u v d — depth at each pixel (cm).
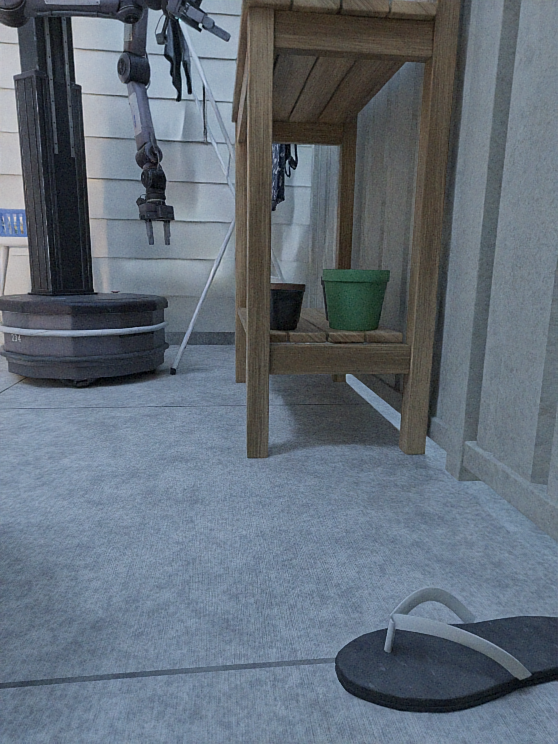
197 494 86.7
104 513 79.7
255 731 43.2
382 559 68.4
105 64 220.9
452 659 49.4
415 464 101.6
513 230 79.7
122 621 55.9
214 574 64.5
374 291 107.0
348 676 47.1
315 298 238.0
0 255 190.3
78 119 172.0
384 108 138.9
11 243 188.2
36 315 151.6
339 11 90.4
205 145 231.5
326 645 52.9
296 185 238.3
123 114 225.1
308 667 50.0
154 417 129.6
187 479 92.6
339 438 116.1
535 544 84.1
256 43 88.6
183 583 62.6
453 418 95.1
